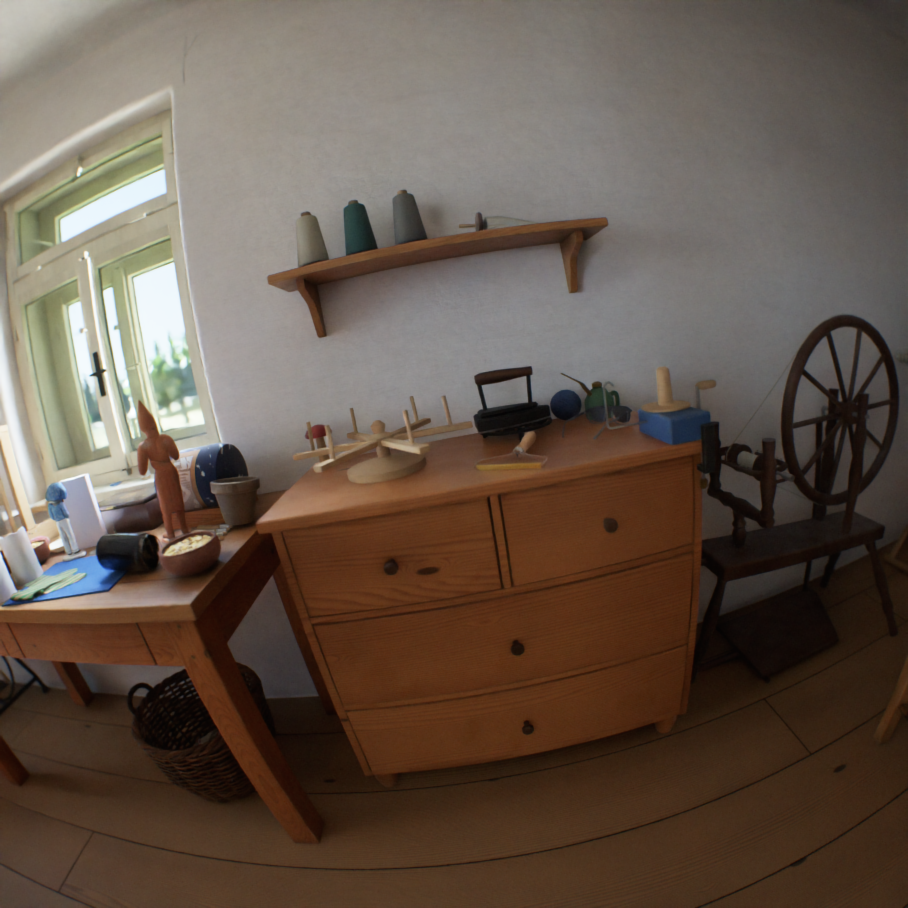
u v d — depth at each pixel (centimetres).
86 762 100.1
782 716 84.6
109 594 66.1
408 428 80.9
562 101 99.5
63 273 114.2
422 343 113.6
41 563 87.4
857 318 87.0
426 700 87.4
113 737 114.0
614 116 100.3
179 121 97.5
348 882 68.8
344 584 80.6
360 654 84.1
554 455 83.3
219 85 95.6
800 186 103.1
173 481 90.4
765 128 99.2
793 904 38.9
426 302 111.4
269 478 120.4
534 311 112.3
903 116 92.6
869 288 109.9
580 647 84.8
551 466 76.9
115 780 94.7
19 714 118.4
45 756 98.9
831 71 91.4
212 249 106.7
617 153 102.9
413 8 92.0
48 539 99.4
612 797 80.8
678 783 78.6
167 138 106.5
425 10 92.3
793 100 96.0
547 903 58.6
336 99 98.6
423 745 90.0
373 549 79.2
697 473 77.8
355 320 112.0
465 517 78.2
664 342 114.2
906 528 117.9
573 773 90.9
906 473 125.1
